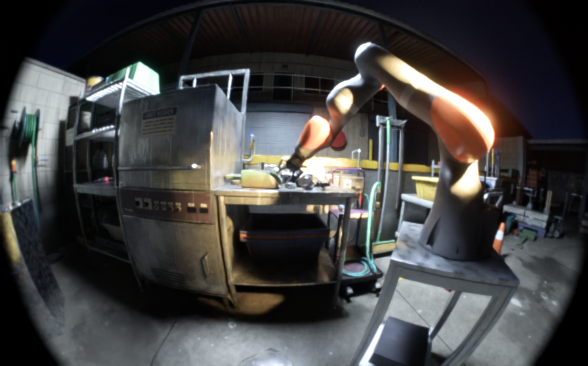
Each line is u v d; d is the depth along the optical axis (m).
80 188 0.664
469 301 0.676
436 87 0.335
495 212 0.257
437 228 0.372
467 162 0.322
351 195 0.848
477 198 0.285
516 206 1.707
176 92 0.694
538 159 2.504
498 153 1.829
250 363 0.523
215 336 0.654
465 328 0.480
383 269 1.394
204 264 0.822
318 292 1.146
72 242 0.884
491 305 0.170
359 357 0.404
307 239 1.057
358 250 1.544
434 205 0.407
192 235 0.796
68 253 0.694
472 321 0.499
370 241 1.392
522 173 2.240
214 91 0.721
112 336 0.343
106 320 0.411
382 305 0.376
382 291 0.374
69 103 0.738
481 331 0.157
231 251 1.054
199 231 0.797
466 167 0.346
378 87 0.544
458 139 0.291
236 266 1.032
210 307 0.879
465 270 0.242
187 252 0.804
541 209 1.730
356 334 0.716
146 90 0.894
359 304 0.978
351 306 0.967
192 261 0.813
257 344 0.654
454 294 0.430
